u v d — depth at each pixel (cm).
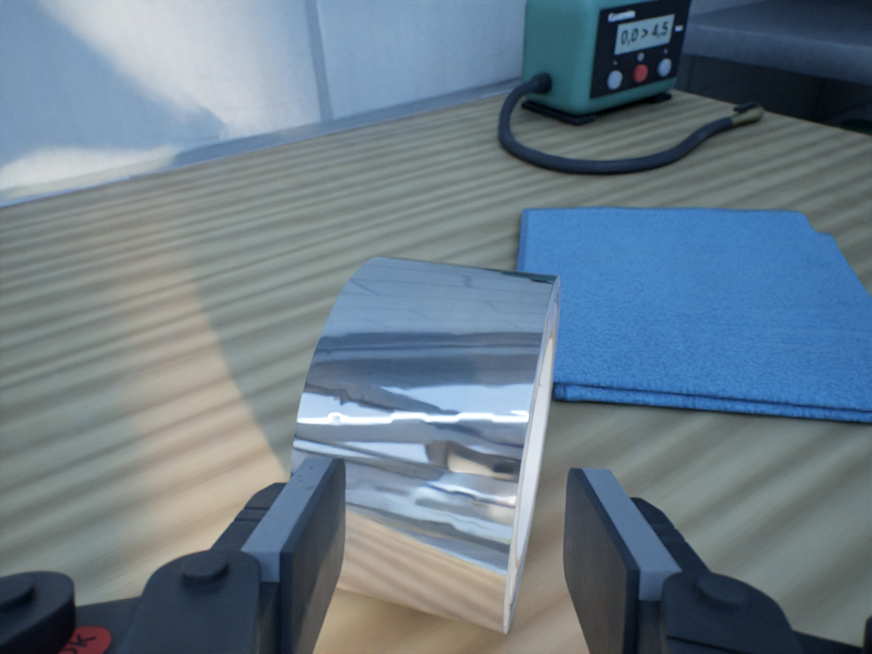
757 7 94.1
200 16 58.5
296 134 69.5
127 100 58.6
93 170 59.9
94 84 56.5
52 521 26.3
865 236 43.7
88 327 38.6
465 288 18.1
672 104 72.0
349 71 69.2
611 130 65.4
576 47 62.4
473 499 15.2
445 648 21.1
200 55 60.1
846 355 31.0
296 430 16.5
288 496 9.0
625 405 30.6
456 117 71.8
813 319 33.8
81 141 58.2
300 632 8.0
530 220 45.8
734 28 82.0
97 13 54.1
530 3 65.8
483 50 77.5
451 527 15.5
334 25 65.8
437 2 71.0
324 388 16.6
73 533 25.8
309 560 8.4
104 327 38.5
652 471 27.1
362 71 70.0
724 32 82.4
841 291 36.2
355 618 22.1
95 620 6.6
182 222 50.9
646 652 7.0
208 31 59.5
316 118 69.8
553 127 67.1
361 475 16.0
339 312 17.7
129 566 24.4
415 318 17.2
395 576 16.9
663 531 9.1
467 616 17.2
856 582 22.5
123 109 58.8
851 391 28.9
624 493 9.5
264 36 62.5
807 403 28.8
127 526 25.9
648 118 68.1
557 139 63.8
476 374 15.9
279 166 60.9
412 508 15.7
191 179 59.0
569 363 31.6
